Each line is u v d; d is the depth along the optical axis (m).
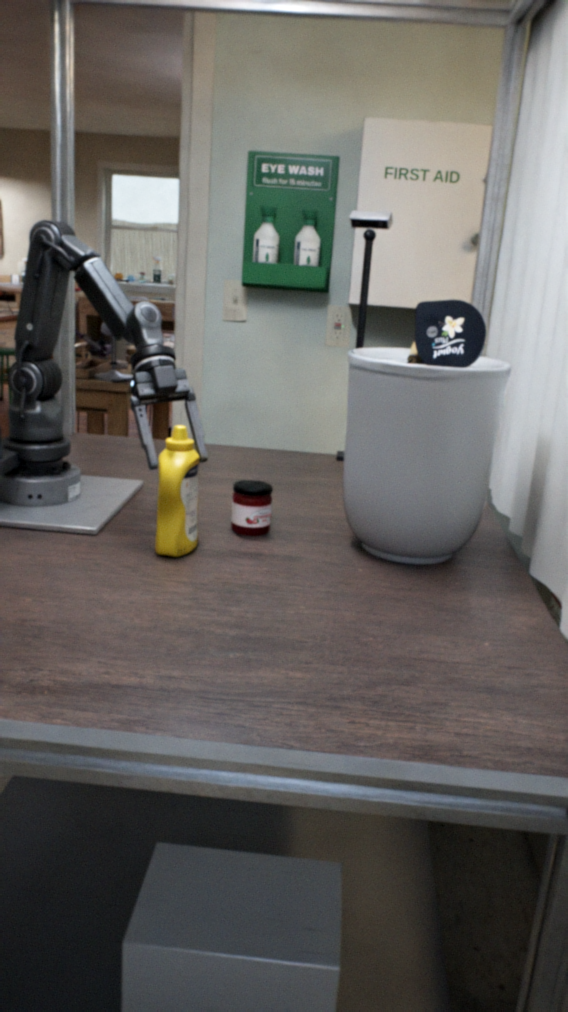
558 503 1.189
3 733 0.782
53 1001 1.218
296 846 1.581
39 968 1.272
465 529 1.240
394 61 2.147
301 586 1.150
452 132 2.048
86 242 8.560
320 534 1.377
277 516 1.458
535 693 0.898
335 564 1.244
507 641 1.022
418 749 0.777
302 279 2.232
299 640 0.985
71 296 1.901
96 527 1.296
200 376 2.400
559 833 0.776
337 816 1.676
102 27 4.305
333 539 1.357
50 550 1.218
